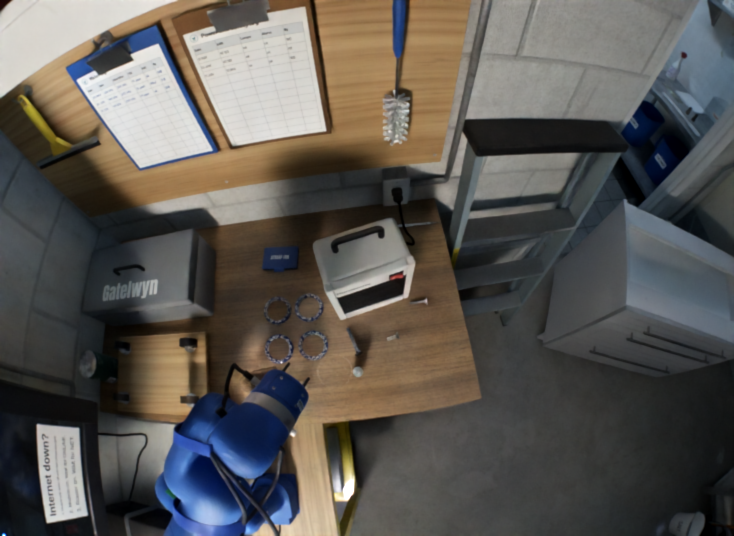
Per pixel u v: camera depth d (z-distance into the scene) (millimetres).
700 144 1054
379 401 712
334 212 970
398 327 804
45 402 261
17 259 446
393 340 787
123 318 709
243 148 659
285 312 816
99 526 243
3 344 352
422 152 772
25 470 201
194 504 253
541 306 1741
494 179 955
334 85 563
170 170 660
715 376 1411
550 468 1282
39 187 536
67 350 577
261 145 663
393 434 1410
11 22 97
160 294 672
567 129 705
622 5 436
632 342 1101
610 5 441
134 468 624
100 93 406
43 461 208
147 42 366
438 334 795
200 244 797
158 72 422
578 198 927
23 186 474
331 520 654
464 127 703
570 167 945
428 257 901
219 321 795
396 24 432
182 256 725
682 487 1066
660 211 1414
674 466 1158
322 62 513
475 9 470
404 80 576
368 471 1312
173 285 685
